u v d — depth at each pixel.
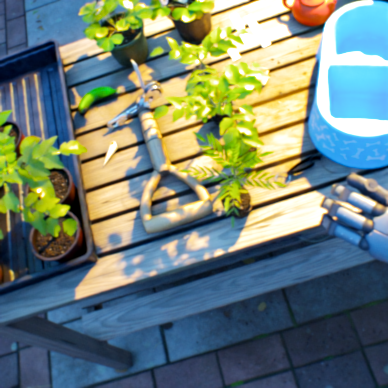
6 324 0.867
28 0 2.591
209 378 1.468
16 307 0.863
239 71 0.753
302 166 0.874
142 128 0.970
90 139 1.014
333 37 0.939
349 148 0.818
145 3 2.369
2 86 1.148
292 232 0.819
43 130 1.055
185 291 1.356
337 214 0.649
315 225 0.816
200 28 1.042
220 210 0.868
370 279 1.505
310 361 1.431
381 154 0.815
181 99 0.724
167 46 1.097
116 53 1.037
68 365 1.583
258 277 1.330
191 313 1.323
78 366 1.574
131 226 0.892
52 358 1.606
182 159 0.945
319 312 1.490
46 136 1.045
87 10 1.009
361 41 0.975
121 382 1.519
